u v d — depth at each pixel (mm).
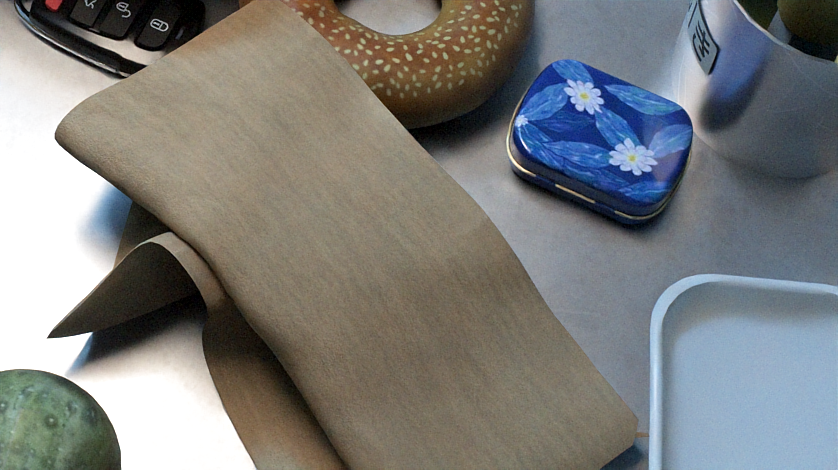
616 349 563
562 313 571
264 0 590
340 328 528
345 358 526
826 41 557
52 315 576
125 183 544
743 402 548
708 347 558
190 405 559
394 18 631
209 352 555
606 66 618
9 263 586
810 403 546
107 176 549
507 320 548
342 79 571
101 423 515
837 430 541
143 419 557
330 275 532
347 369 526
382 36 591
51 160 605
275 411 554
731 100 572
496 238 552
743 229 584
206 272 530
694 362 555
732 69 561
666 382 548
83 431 507
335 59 575
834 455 537
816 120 557
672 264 578
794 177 593
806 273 575
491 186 595
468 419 538
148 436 554
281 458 545
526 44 601
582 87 594
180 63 571
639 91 593
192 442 552
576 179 578
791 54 533
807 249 579
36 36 632
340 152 557
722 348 557
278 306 525
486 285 548
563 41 624
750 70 553
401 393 533
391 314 535
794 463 537
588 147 582
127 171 544
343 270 534
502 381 544
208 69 569
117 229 591
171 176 537
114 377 564
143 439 553
